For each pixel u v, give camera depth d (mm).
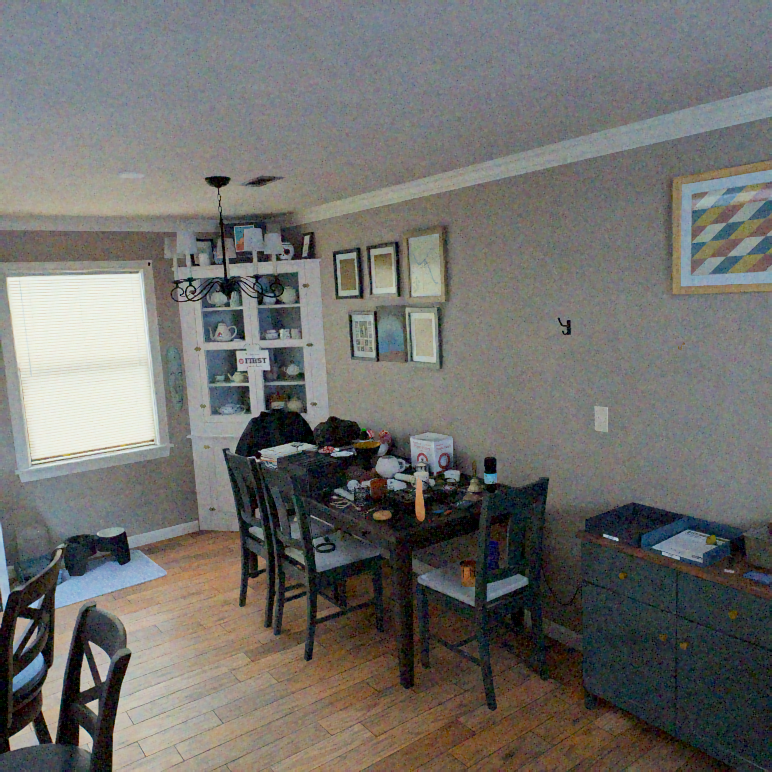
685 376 2772
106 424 5025
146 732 2935
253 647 3605
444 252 3836
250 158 3071
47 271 4695
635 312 2921
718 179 2553
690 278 2690
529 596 3138
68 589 4462
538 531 3072
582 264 3111
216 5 1465
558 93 2280
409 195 4033
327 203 4692
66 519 4903
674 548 2591
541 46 1822
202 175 3422
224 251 3573
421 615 3267
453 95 2239
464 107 2395
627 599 2670
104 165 3058
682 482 2842
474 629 3673
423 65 1926
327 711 3017
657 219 2786
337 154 3082
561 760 2630
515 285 3458
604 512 2887
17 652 2126
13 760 1790
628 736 2748
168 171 3273
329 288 4910
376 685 3197
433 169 3593
